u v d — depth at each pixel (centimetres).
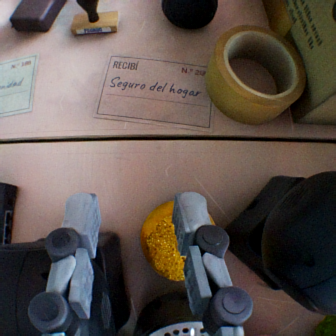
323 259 11.1
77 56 26.8
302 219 12.8
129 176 24.4
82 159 24.5
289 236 13.1
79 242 7.9
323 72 19.9
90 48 27.1
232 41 23.1
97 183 24.1
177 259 19.8
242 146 25.8
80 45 27.2
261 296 22.8
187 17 26.0
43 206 23.3
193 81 26.8
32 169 23.9
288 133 26.4
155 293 22.4
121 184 24.2
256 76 27.6
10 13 28.1
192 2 23.7
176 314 16.6
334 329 17.4
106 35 27.6
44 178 23.8
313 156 26.1
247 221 20.7
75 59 26.7
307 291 11.7
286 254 12.9
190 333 15.4
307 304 12.7
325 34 18.5
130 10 28.7
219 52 22.4
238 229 20.6
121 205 23.8
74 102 25.6
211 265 7.7
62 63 26.6
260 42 24.6
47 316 5.5
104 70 26.5
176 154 25.1
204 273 7.5
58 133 24.9
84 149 24.7
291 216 13.7
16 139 24.6
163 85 26.5
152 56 27.3
